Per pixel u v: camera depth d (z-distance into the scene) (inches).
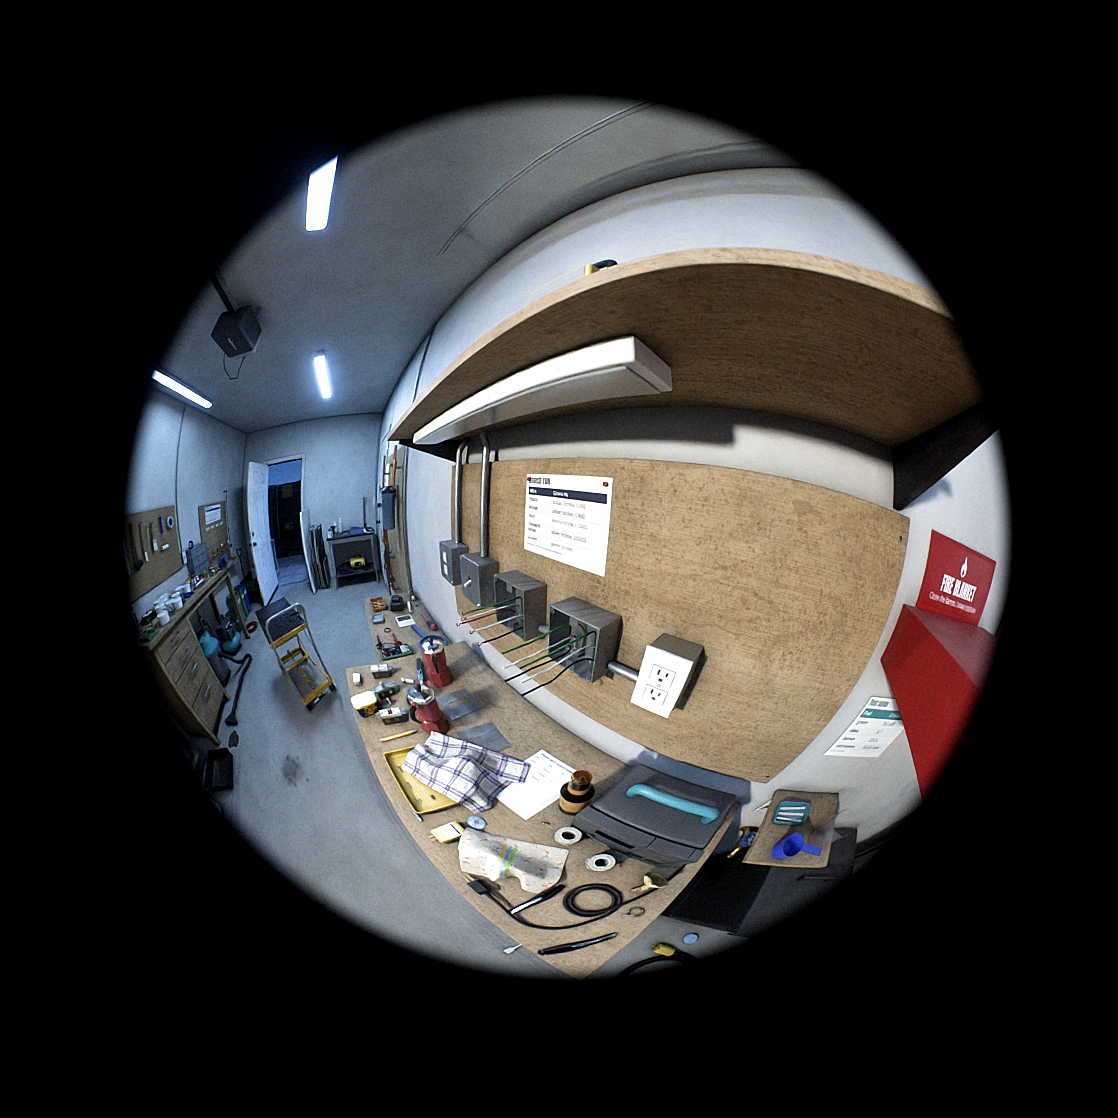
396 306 30.02
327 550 112.26
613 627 15.37
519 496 21.52
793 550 8.44
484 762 15.81
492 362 8.24
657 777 10.71
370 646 71.37
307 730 19.74
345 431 106.70
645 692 12.61
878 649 3.50
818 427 6.72
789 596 8.60
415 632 42.60
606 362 6.43
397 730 16.61
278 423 56.96
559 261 15.39
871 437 3.74
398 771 11.12
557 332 6.06
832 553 6.72
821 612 7.08
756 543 9.89
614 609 16.19
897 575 2.95
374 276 14.60
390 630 40.72
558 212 10.93
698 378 7.91
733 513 10.63
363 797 13.25
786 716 7.46
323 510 106.49
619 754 17.86
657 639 13.13
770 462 9.36
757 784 7.37
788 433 8.23
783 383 5.27
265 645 33.13
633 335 5.79
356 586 115.27
